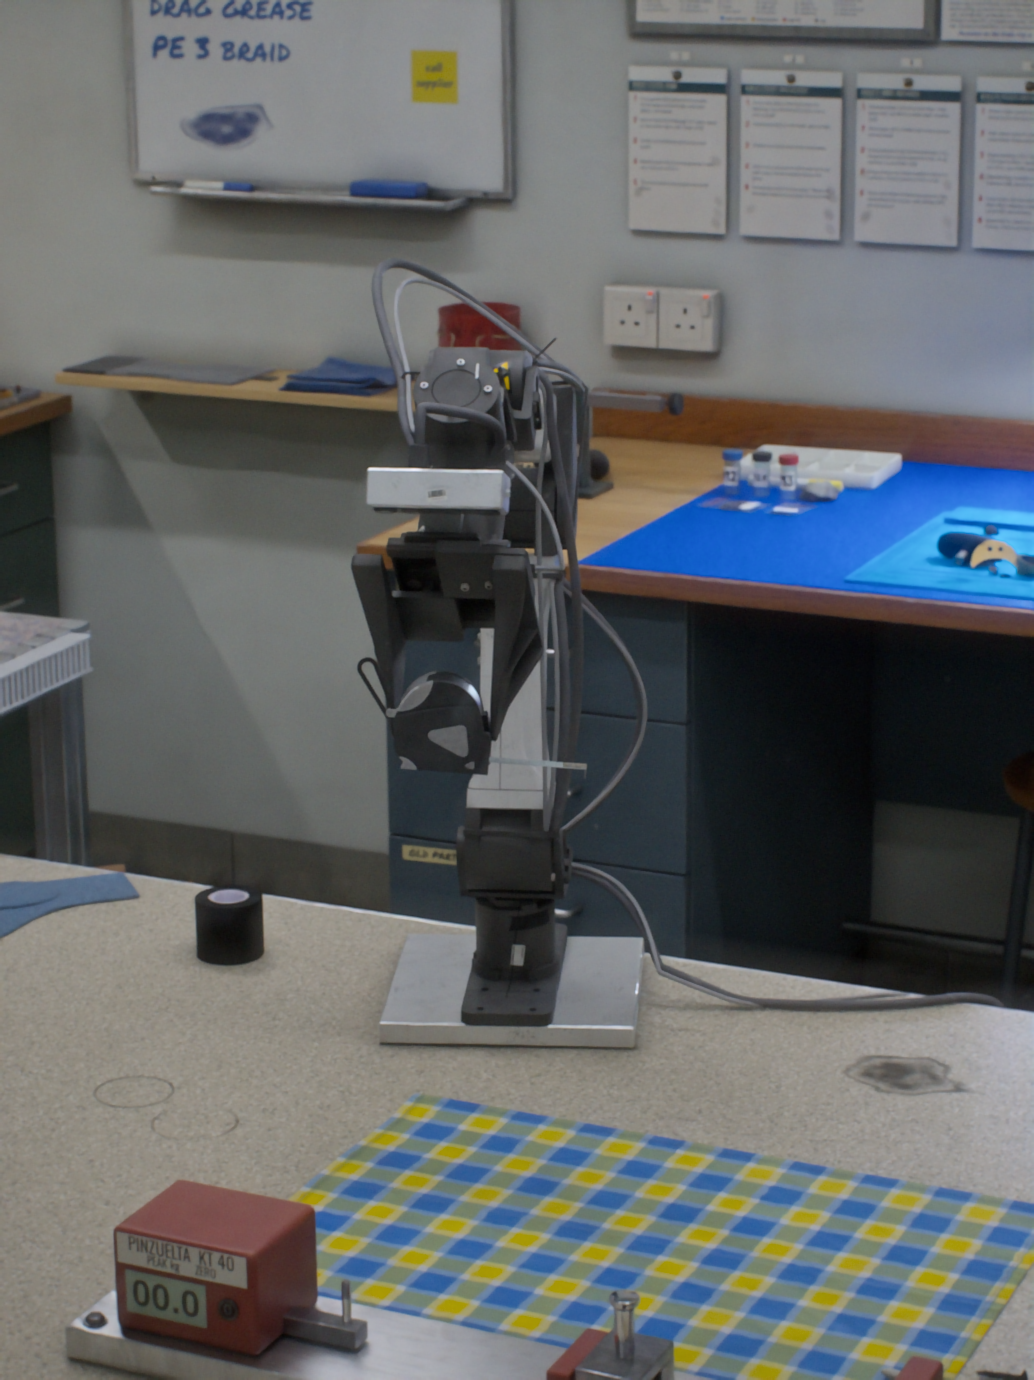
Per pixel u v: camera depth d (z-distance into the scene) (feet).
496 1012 7.971
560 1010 8.068
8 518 16.277
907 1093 7.690
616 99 14.918
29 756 16.692
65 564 16.909
